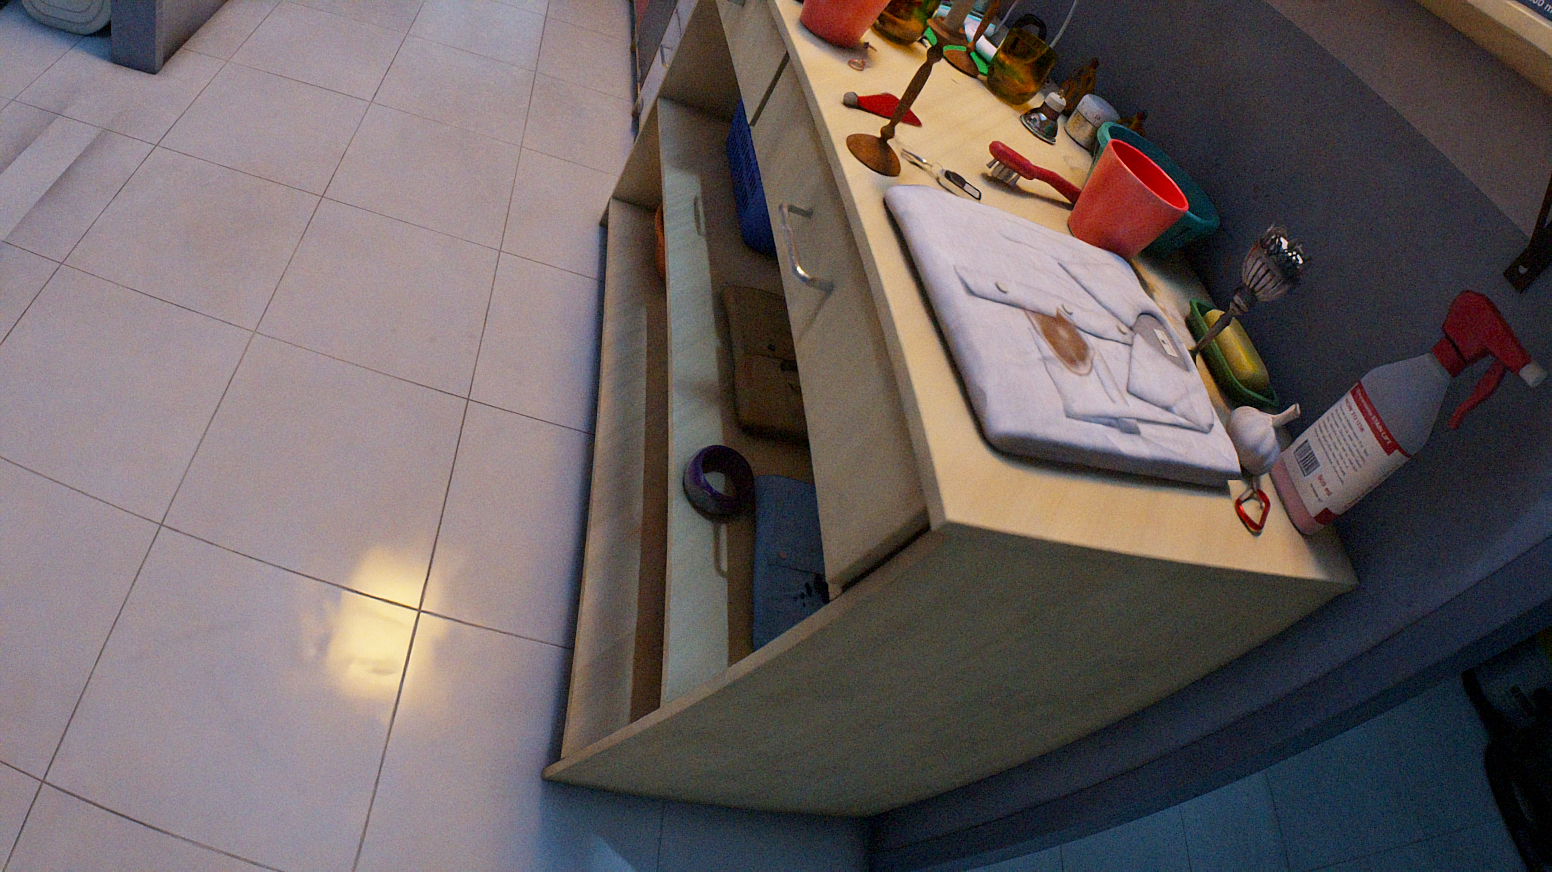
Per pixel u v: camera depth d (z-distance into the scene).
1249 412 0.419
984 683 0.494
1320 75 0.502
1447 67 0.339
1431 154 0.354
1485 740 0.735
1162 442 0.395
